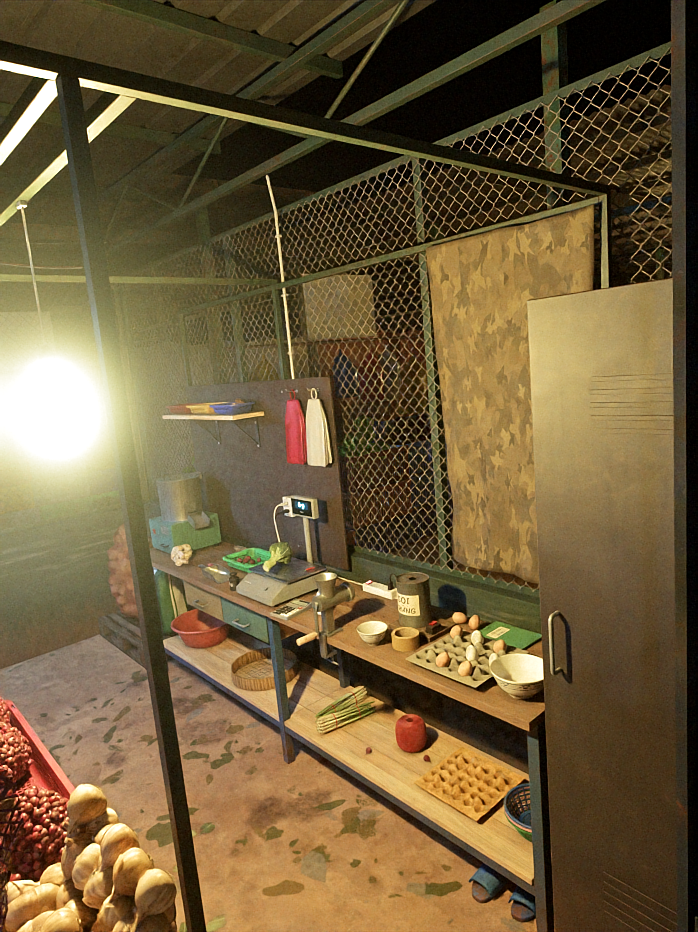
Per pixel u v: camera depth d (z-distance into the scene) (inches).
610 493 57.49
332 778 109.82
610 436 56.53
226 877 90.41
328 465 117.43
